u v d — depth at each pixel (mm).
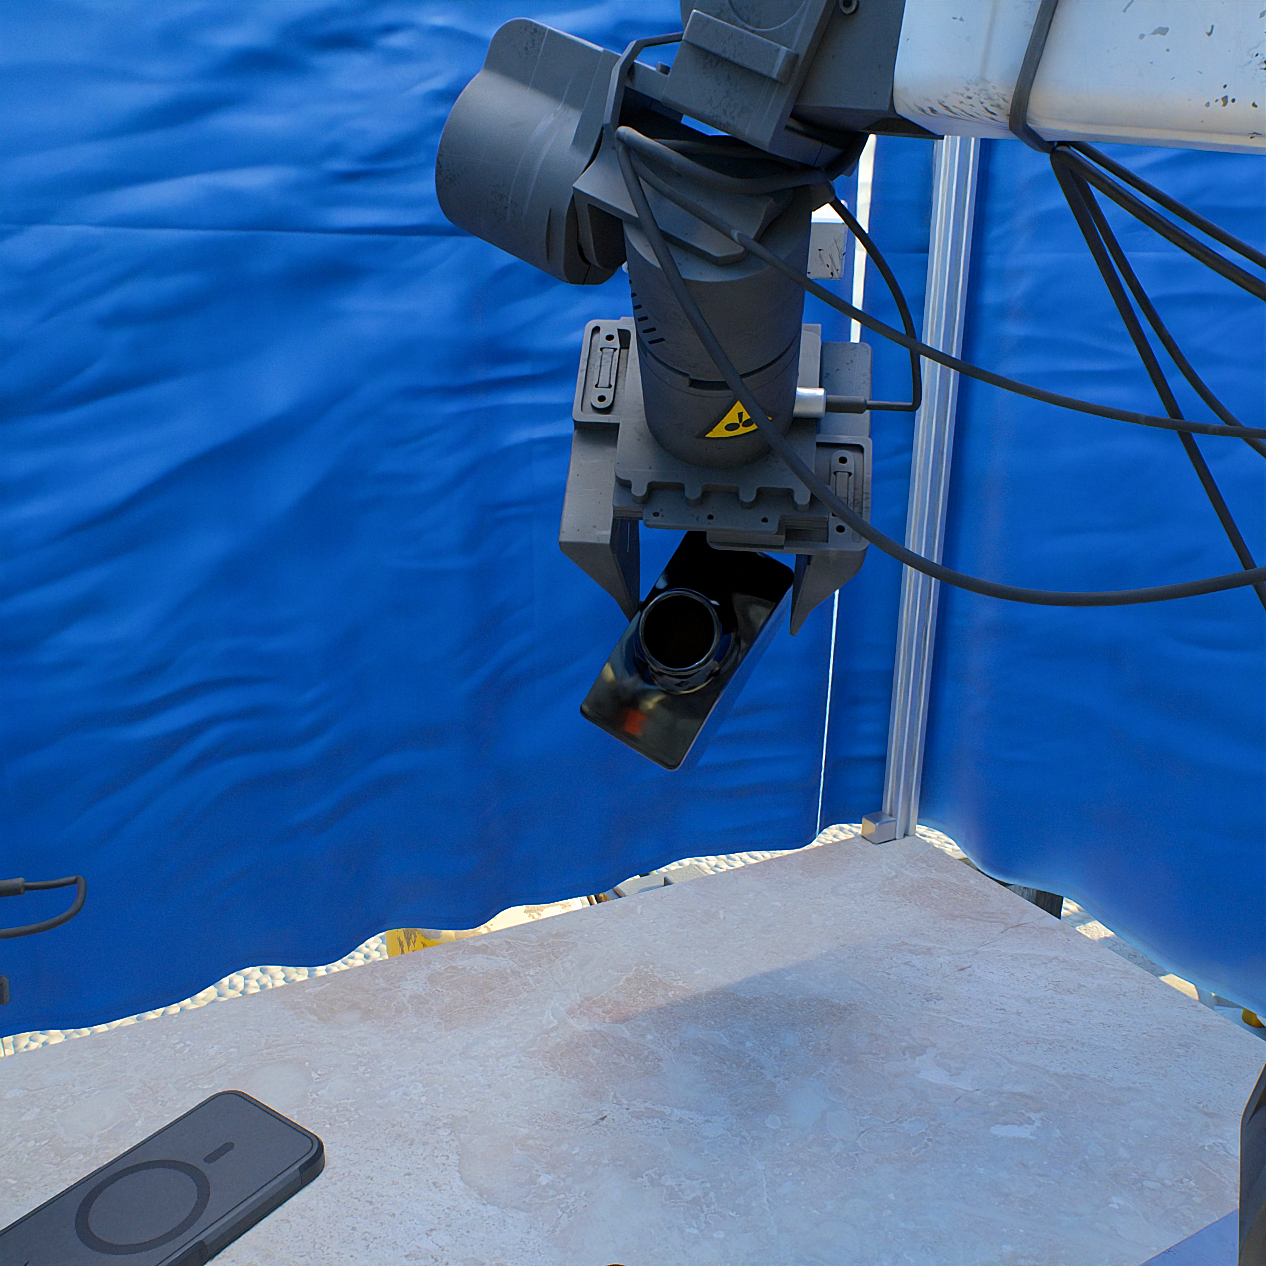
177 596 621
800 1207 523
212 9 552
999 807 810
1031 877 807
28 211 533
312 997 673
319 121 589
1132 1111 587
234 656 647
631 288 368
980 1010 670
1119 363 701
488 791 732
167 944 653
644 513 429
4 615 573
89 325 558
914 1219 517
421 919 745
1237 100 273
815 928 754
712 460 423
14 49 514
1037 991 689
